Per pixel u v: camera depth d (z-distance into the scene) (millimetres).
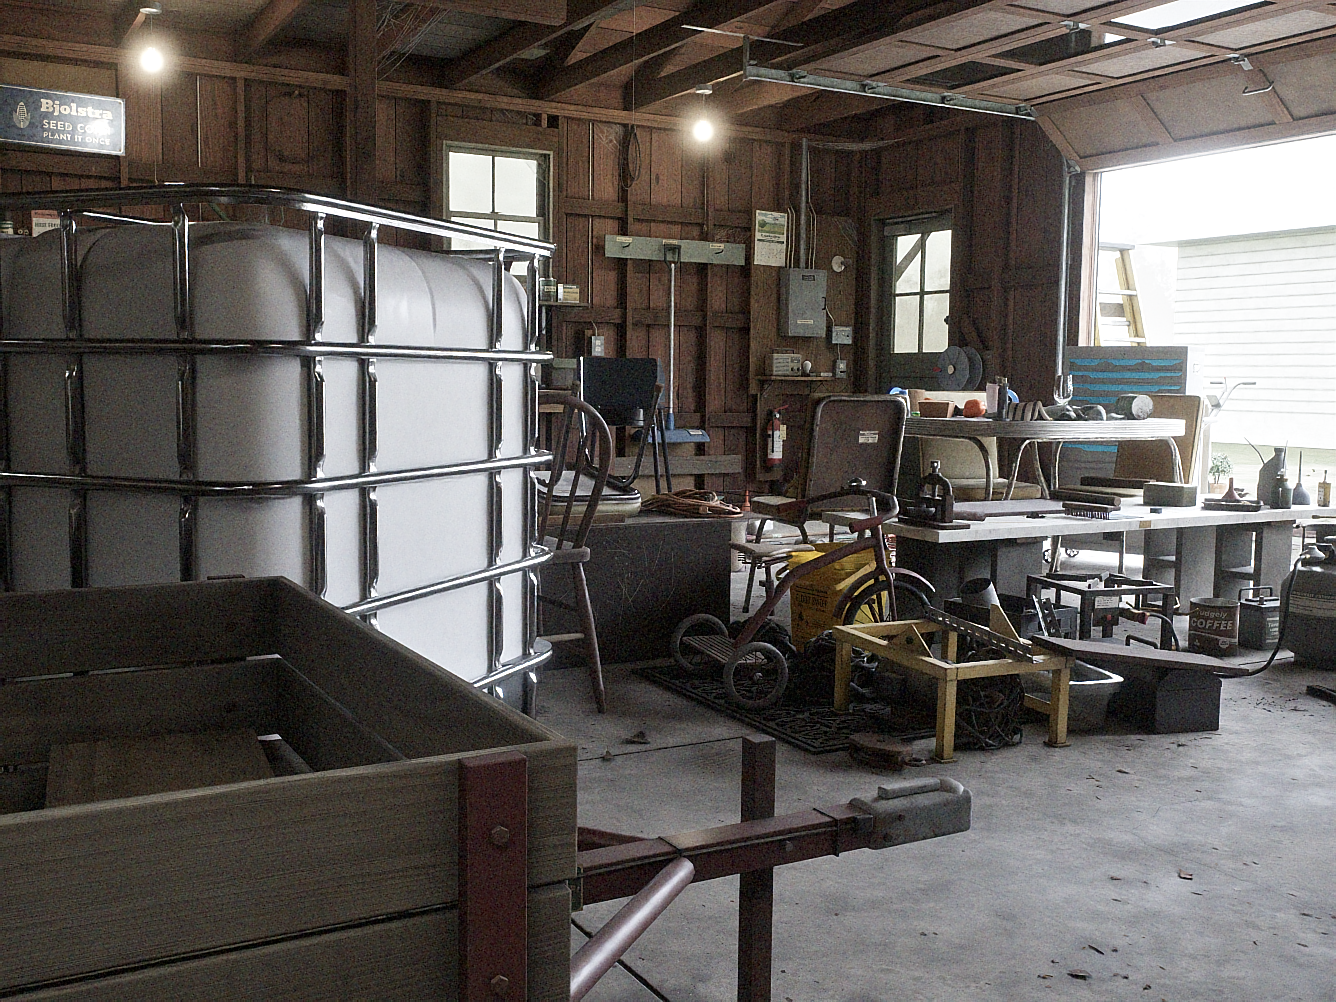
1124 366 6453
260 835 956
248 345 1949
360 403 2191
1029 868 2499
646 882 1681
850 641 3510
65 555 2118
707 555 4361
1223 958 2119
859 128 9469
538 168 8294
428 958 1029
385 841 1004
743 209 9076
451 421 2460
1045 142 8009
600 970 1337
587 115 8346
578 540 3571
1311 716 3670
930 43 6084
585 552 3569
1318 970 2080
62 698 1794
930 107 8861
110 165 7063
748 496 9297
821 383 9230
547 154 8256
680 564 4313
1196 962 2103
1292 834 2707
